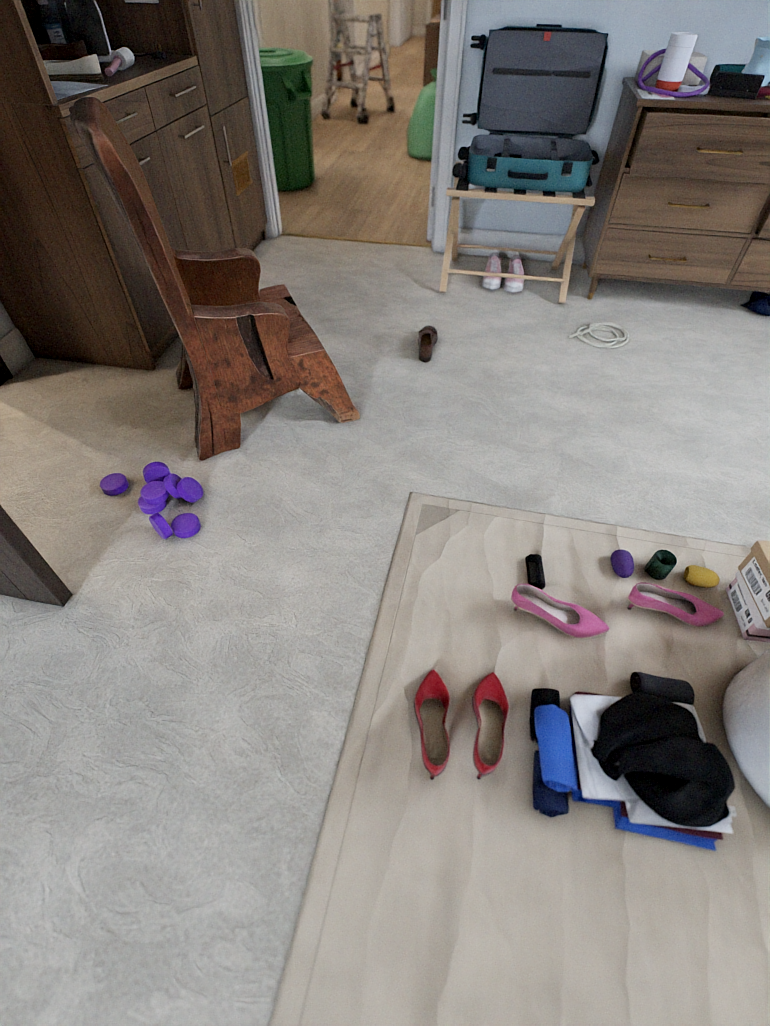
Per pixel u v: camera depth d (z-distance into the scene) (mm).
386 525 1668
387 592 1490
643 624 1426
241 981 940
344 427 1997
